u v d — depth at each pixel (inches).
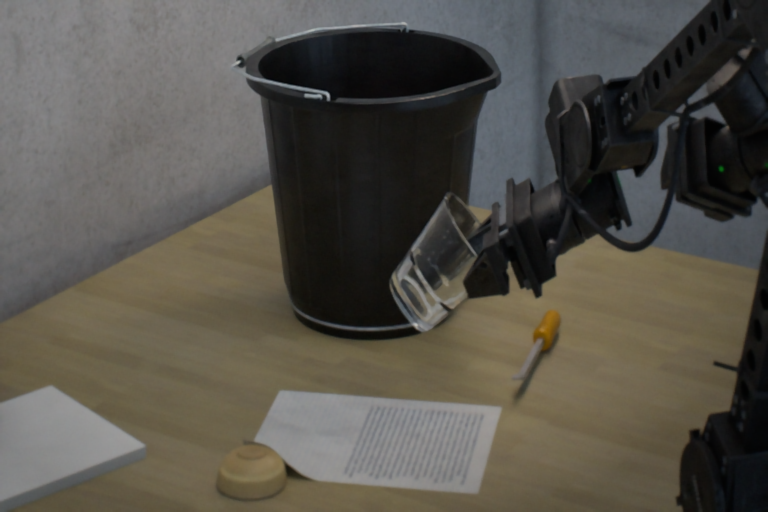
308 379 104.98
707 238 154.06
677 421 99.82
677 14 152.92
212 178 129.08
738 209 90.57
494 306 113.08
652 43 154.48
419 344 108.66
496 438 98.53
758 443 73.00
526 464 96.04
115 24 120.60
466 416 100.69
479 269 84.46
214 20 127.90
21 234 115.82
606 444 97.74
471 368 105.80
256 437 99.07
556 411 101.07
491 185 156.17
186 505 93.08
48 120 116.77
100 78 119.96
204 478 95.41
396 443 98.20
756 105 86.56
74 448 97.20
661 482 94.19
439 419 100.45
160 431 99.93
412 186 107.06
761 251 151.61
